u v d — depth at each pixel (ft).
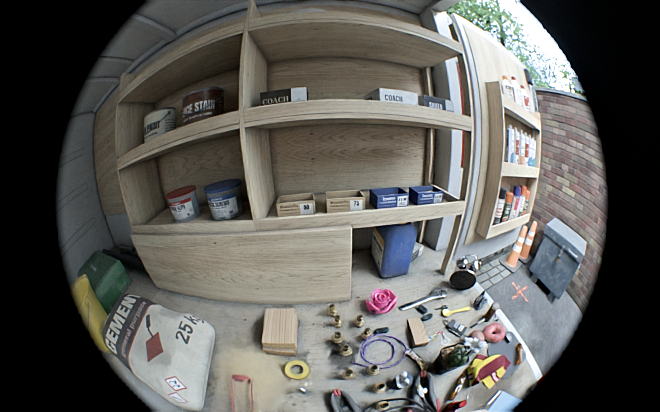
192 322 1.085
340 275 1.827
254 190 1.557
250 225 1.584
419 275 2.249
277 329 1.364
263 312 1.793
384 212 1.676
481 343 0.680
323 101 1.288
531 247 3.942
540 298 2.070
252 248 1.614
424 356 1.130
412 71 2.016
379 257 2.320
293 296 1.883
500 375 0.466
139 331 0.625
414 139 2.396
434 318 1.541
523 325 1.774
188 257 1.587
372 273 2.411
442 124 1.427
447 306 1.639
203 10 0.927
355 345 1.403
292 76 1.942
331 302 1.975
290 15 0.932
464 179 1.728
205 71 1.482
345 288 1.907
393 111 1.361
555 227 2.239
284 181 2.429
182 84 1.542
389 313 1.742
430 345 1.232
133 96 0.955
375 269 2.483
